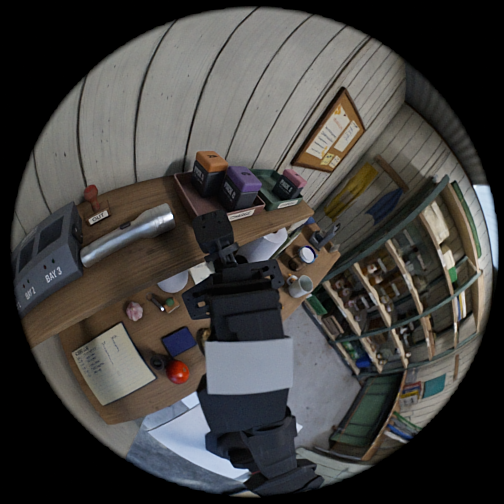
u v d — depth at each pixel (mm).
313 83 226
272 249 509
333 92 264
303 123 381
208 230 178
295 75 191
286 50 109
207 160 236
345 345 1447
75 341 183
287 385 74
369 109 402
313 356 1419
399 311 1108
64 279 87
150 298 428
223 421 57
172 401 267
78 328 219
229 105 226
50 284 61
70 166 88
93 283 128
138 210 220
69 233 95
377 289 1101
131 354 290
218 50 84
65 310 79
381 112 435
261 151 418
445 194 407
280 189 399
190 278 532
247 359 78
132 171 221
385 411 559
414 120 379
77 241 119
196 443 176
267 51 109
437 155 371
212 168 240
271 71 169
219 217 189
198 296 210
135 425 186
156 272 186
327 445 602
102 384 162
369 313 1408
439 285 672
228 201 284
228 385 70
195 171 272
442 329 572
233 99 215
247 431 57
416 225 814
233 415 61
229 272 143
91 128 78
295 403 1023
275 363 80
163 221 193
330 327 1515
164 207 194
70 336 176
